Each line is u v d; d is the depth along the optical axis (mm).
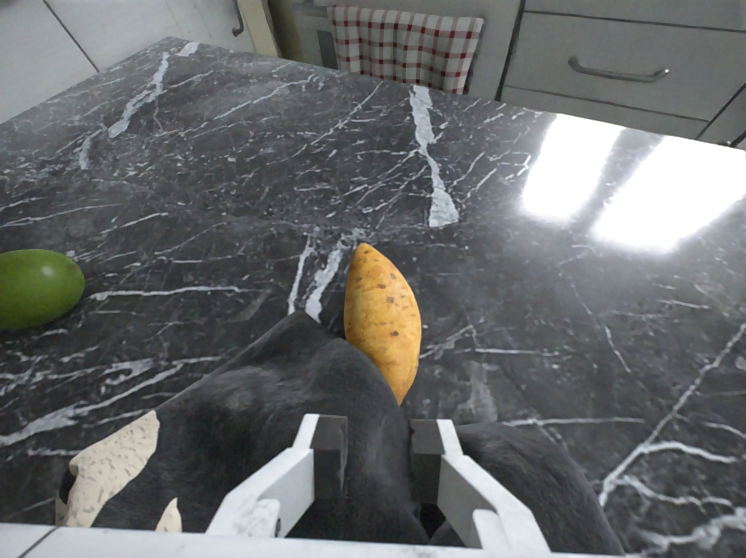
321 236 293
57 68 554
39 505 192
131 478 153
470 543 69
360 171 340
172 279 280
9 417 223
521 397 202
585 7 580
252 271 277
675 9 528
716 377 199
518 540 63
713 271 240
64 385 233
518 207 292
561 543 121
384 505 143
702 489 170
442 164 335
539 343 221
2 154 421
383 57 734
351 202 315
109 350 246
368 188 324
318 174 343
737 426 184
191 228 313
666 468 176
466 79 714
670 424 187
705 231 260
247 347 222
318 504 141
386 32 688
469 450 157
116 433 184
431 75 718
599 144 331
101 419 217
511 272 254
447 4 649
